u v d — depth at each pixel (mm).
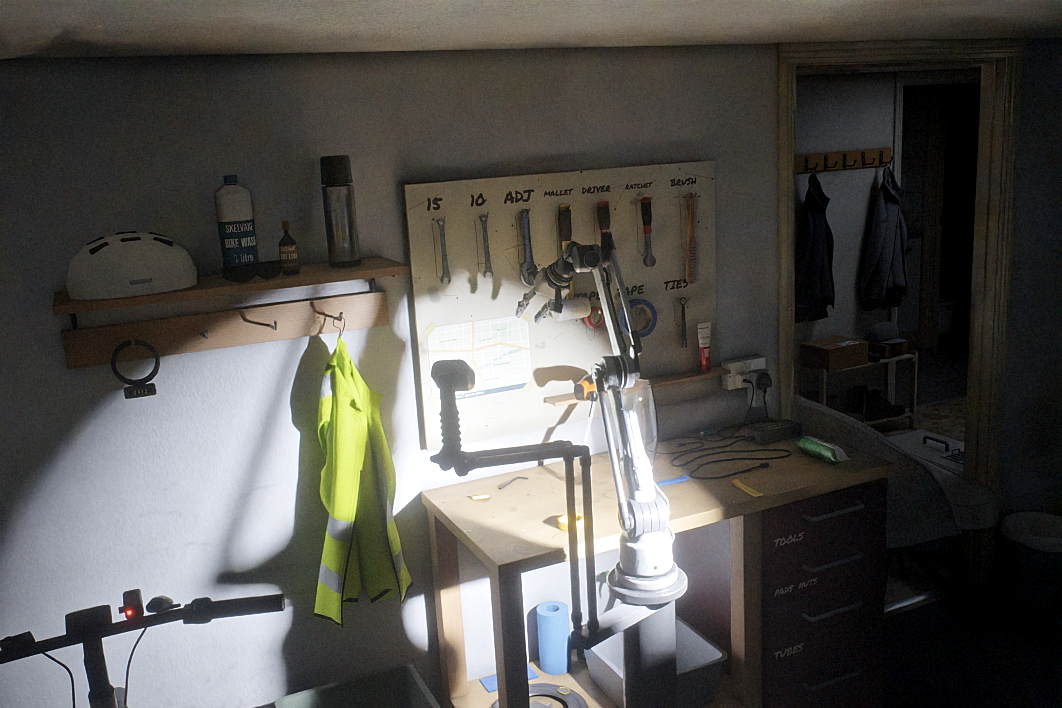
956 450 4076
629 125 2723
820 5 1960
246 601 1736
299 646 2580
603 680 2686
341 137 2386
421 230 2483
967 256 10061
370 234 2461
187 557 2409
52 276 2167
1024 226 3485
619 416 2014
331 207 2258
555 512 2442
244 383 2392
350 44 2177
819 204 5203
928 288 7355
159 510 2360
